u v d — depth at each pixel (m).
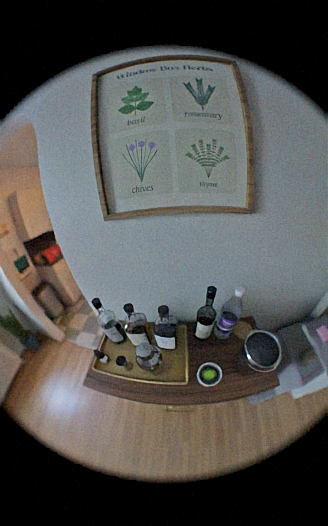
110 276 0.473
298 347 0.423
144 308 0.562
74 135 0.202
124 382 0.340
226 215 0.327
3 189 0.663
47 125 0.153
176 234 0.370
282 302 0.514
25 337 0.889
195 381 0.338
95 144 0.216
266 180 0.254
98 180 0.273
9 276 0.664
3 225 0.806
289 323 0.648
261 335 0.347
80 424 0.404
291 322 0.643
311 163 0.174
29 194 0.996
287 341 0.488
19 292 0.767
